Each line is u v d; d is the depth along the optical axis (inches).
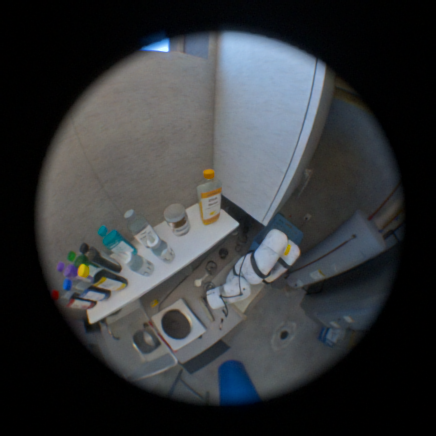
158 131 7.49
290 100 3.78
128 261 6.71
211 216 14.59
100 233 6.21
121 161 6.68
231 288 11.74
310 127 4.20
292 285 49.24
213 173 10.23
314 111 3.16
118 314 14.26
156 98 4.78
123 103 3.19
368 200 15.04
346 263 19.26
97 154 4.34
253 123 7.41
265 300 46.84
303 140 5.26
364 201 16.84
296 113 4.23
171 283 23.83
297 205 47.37
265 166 9.39
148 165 9.21
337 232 26.23
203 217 14.21
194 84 5.45
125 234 11.44
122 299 7.10
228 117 8.72
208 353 25.73
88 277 5.81
